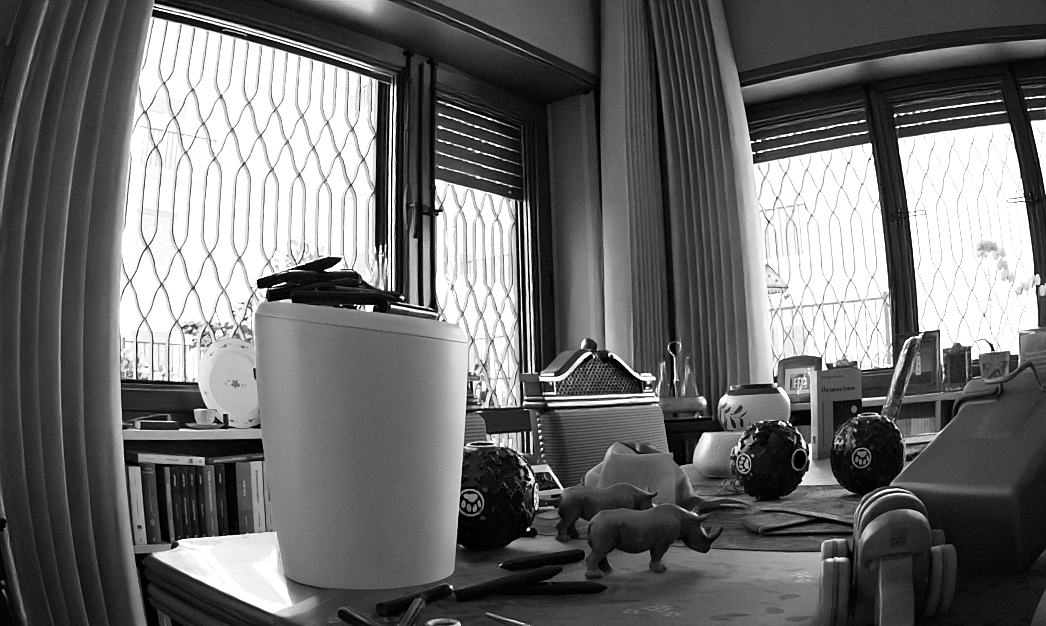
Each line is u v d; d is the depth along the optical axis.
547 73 3.144
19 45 1.402
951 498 0.487
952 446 0.550
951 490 0.487
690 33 3.295
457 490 0.693
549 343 3.315
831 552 0.478
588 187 3.280
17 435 1.351
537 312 3.299
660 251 3.400
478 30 2.773
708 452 1.372
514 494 0.783
